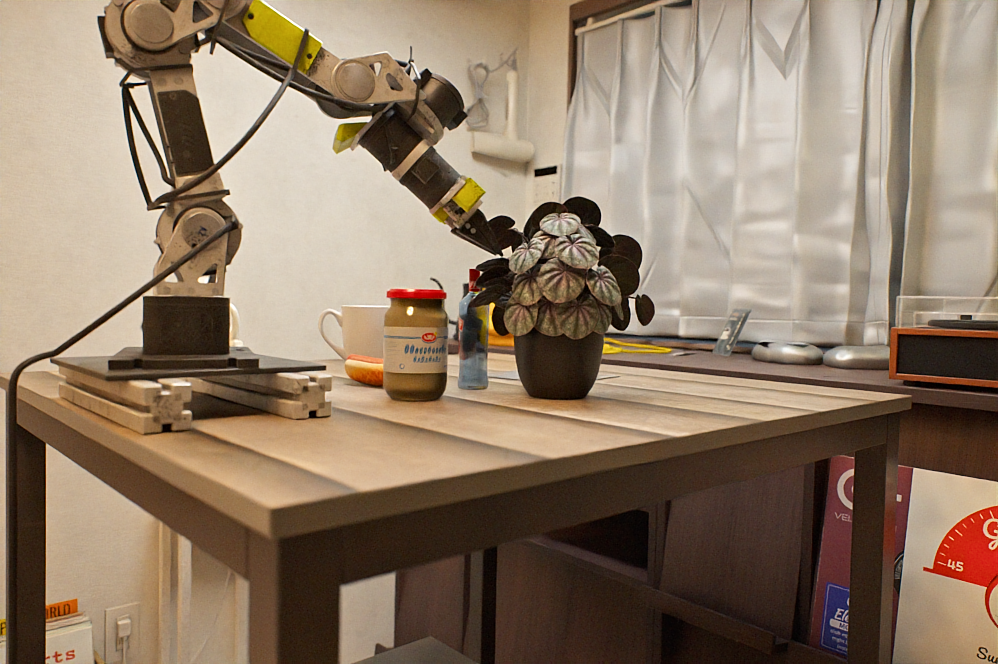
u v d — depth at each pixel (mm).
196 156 748
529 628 1784
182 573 1618
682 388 1045
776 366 1464
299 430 656
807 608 1251
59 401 798
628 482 639
